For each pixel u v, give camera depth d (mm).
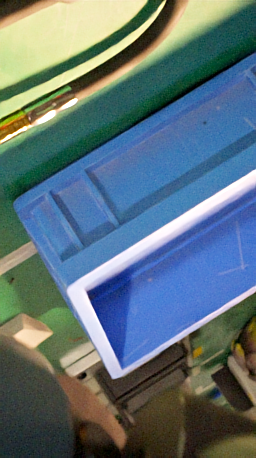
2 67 559
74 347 1082
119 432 95
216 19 650
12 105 599
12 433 75
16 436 75
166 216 671
